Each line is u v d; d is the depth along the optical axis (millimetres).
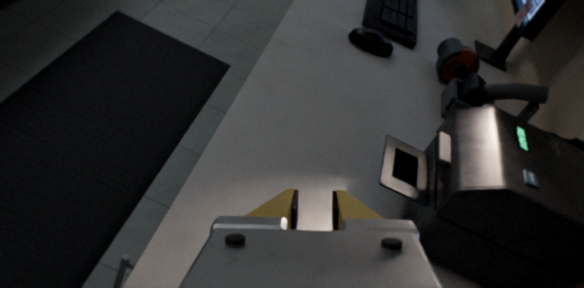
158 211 1813
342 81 1046
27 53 2104
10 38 2126
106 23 2430
